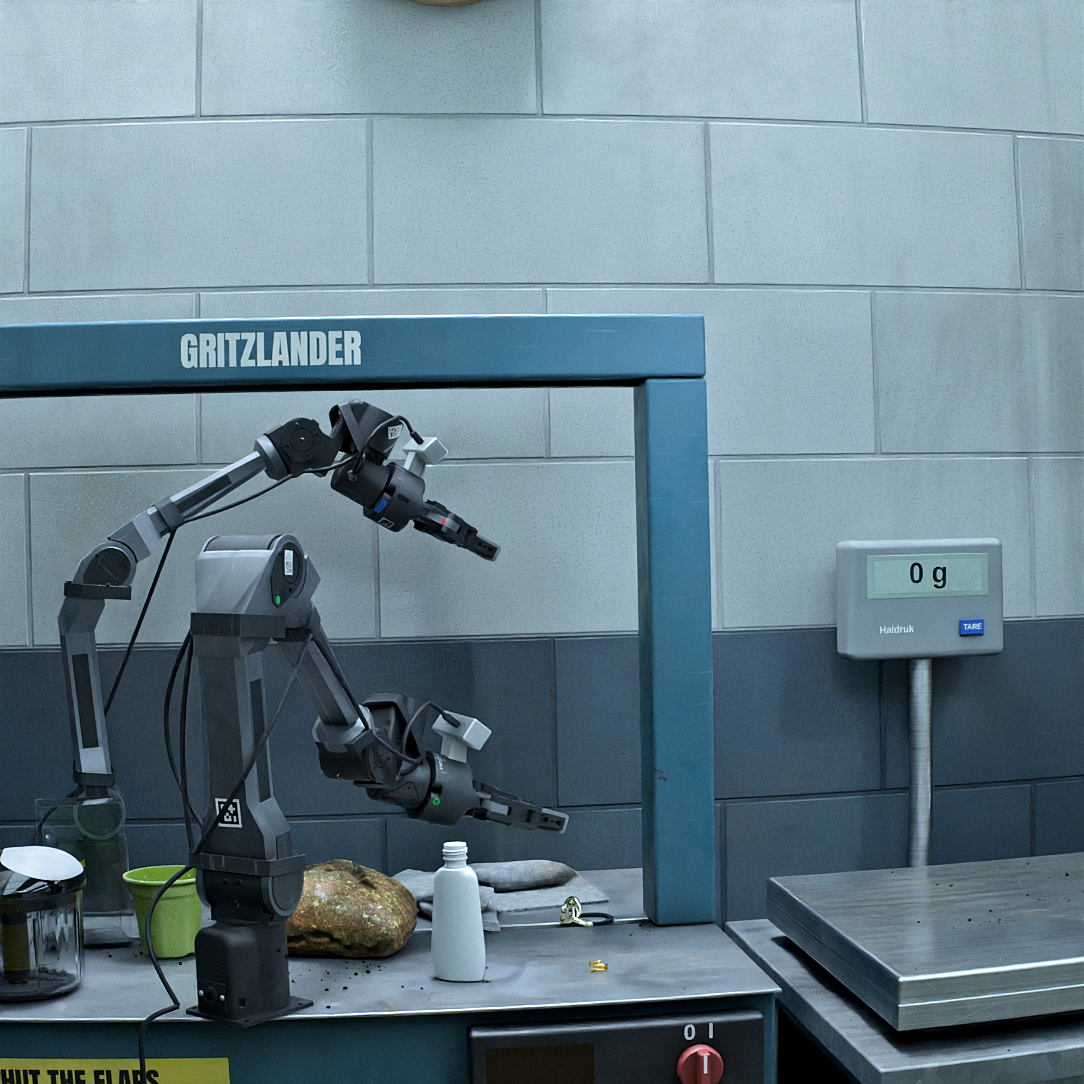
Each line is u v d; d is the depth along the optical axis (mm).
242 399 2065
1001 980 1541
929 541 2089
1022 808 2198
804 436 2157
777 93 2153
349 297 2082
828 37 2162
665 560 1777
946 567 2088
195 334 1713
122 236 2045
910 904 1841
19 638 2029
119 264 2045
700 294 2139
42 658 2033
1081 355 2208
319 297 2077
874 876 2010
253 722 1443
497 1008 1473
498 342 1754
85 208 2039
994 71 2193
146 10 2047
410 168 2091
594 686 2122
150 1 2048
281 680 2072
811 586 2158
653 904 1784
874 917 1787
